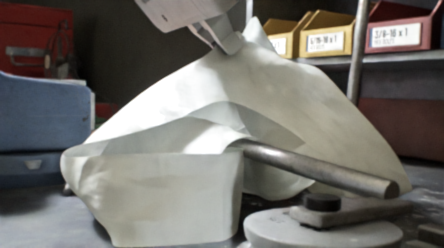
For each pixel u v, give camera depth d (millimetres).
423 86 831
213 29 467
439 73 807
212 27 466
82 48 2263
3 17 1886
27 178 526
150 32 1684
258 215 268
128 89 1847
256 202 486
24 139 562
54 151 585
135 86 1794
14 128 555
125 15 1854
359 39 614
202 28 507
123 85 1884
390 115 877
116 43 1932
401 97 867
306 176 331
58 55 1769
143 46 1732
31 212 423
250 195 514
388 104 880
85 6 2216
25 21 1929
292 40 813
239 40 487
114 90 1959
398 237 233
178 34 1525
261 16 925
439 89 807
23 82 556
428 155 817
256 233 235
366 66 788
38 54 1959
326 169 314
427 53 619
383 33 664
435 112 805
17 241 343
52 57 1951
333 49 738
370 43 681
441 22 618
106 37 2017
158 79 1643
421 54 626
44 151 578
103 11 2037
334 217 242
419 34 619
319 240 225
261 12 925
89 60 2189
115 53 1942
